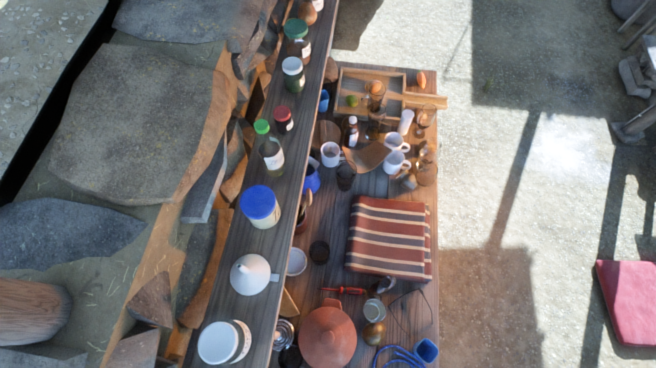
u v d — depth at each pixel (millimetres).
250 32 906
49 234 613
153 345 608
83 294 583
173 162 679
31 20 797
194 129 715
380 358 1137
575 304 1988
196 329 878
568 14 3132
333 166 1451
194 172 691
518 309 1973
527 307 1978
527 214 2239
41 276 596
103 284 591
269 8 1050
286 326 1176
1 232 615
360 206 1340
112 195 646
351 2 3183
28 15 806
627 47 2902
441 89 2715
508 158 2431
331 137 1500
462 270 2071
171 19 865
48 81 731
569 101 2670
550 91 2715
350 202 1392
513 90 2717
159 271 678
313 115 1021
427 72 1715
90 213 635
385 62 2843
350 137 1421
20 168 1112
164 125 718
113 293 584
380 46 2927
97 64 796
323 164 1458
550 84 2748
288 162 947
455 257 2107
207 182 772
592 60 2872
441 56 2879
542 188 2326
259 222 805
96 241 619
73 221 629
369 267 1251
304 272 1264
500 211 2247
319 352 1001
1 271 599
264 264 804
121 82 772
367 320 1190
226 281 800
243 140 1028
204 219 745
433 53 2894
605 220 2225
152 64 800
